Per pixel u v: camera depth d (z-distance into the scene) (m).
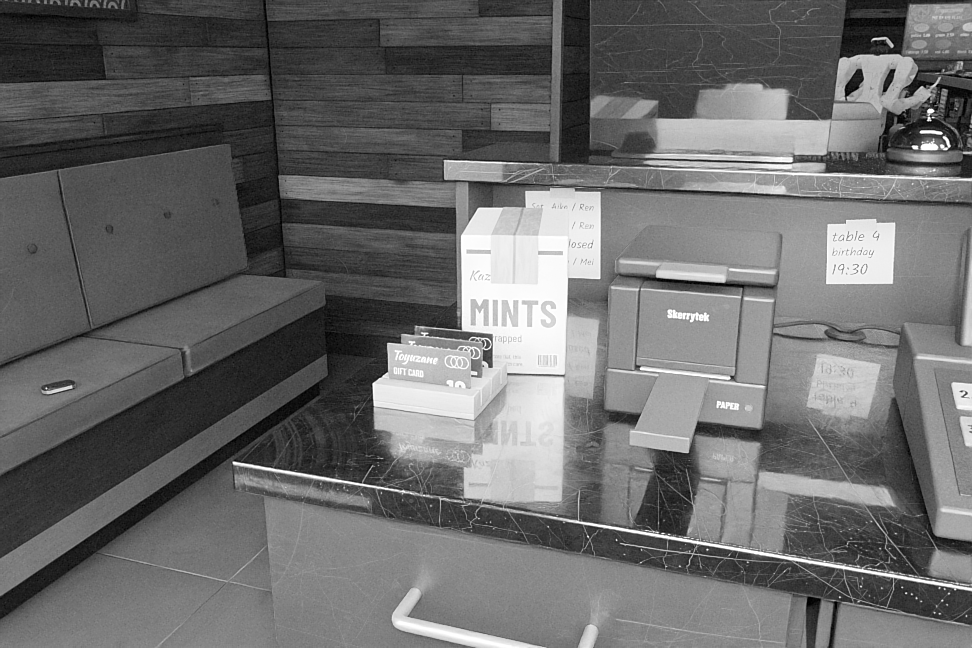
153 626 1.940
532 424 0.791
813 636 0.651
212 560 2.194
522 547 0.670
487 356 0.864
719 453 0.731
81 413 2.057
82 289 2.467
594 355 0.973
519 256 0.875
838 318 1.098
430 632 0.667
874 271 1.067
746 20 1.028
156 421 2.344
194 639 1.894
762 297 0.731
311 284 3.055
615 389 0.798
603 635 0.668
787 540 0.600
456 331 0.868
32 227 2.293
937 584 0.553
